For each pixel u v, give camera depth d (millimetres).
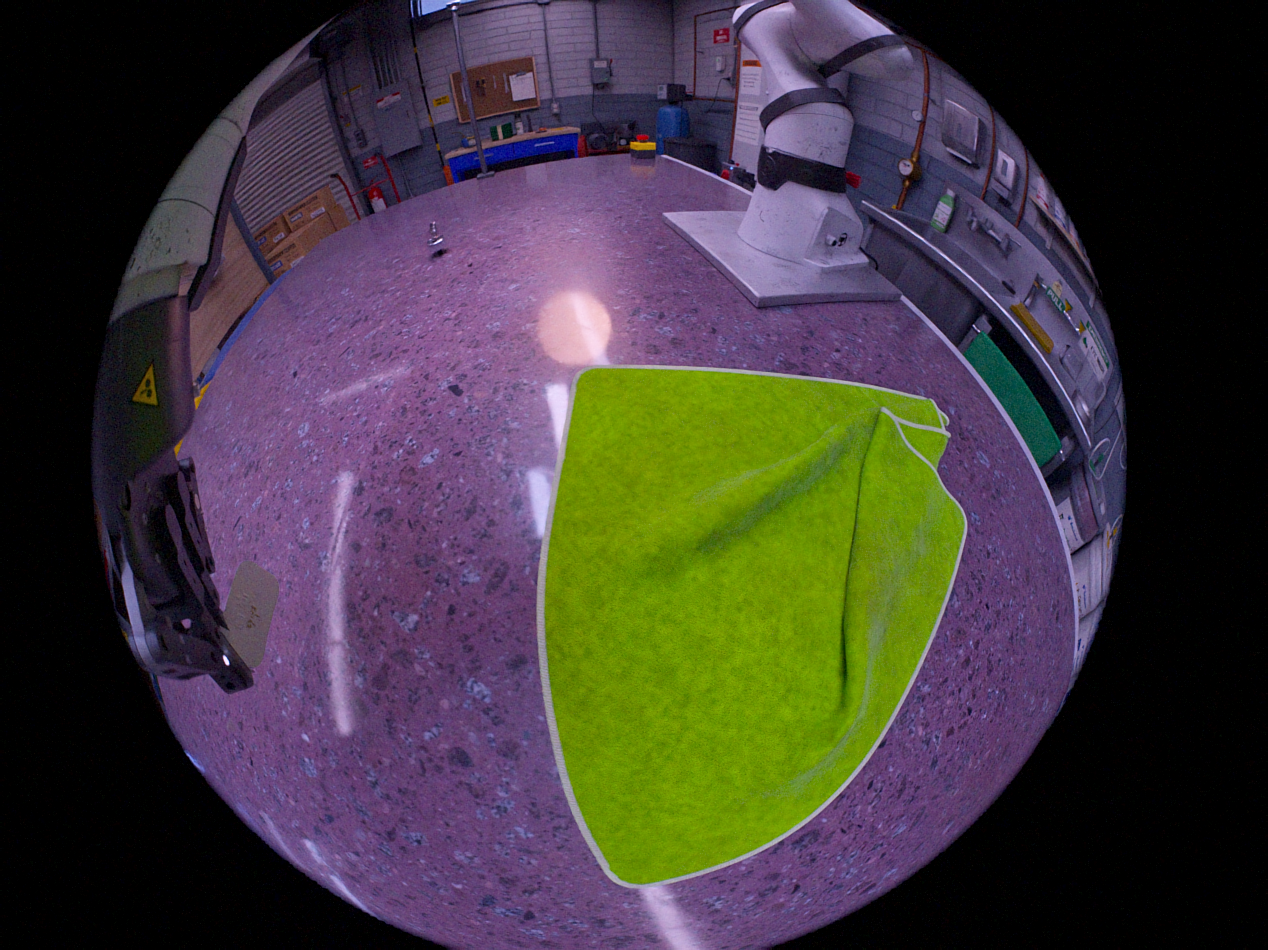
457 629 169
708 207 514
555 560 189
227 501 220
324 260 598
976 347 532
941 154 554
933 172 662
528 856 93
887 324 312
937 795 65
